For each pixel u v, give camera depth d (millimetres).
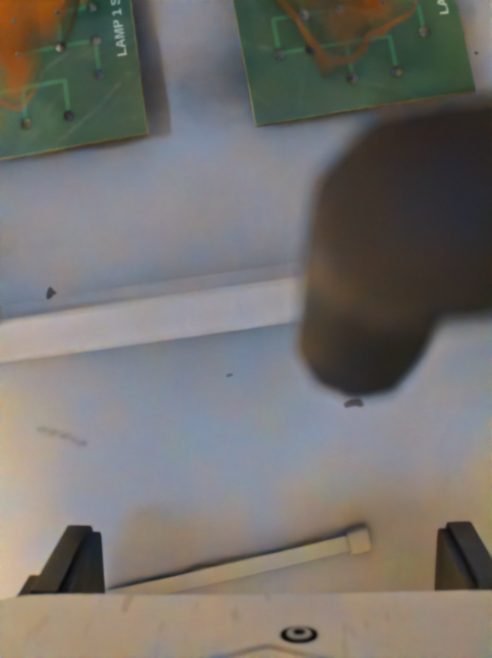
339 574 229
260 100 213
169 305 203
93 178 223
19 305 225
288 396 228
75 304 223
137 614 136
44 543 231
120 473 230
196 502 230
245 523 230
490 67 220
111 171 223
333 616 135
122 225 224
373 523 229
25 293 225
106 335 204
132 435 229
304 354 54
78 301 224
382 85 212
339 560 229
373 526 229
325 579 230
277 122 213
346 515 229
